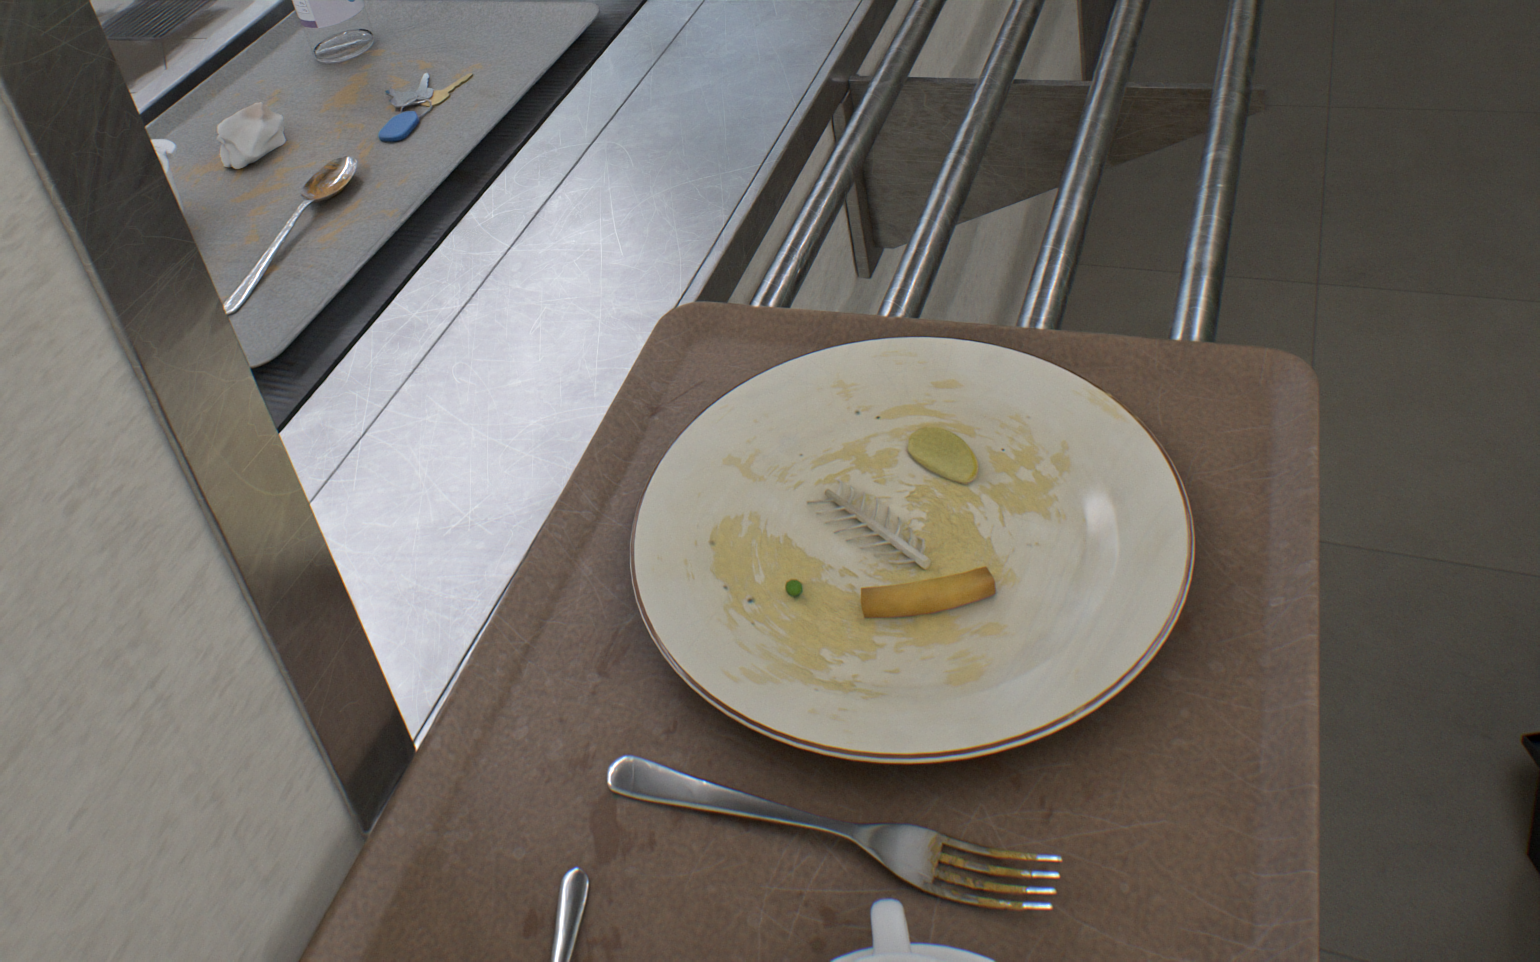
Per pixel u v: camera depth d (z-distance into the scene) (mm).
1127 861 543
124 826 515
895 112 1176
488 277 997
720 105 1135
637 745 636
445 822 624
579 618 706
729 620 670
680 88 1175
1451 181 2190
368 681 631
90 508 496
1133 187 2360
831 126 1187
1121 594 629
